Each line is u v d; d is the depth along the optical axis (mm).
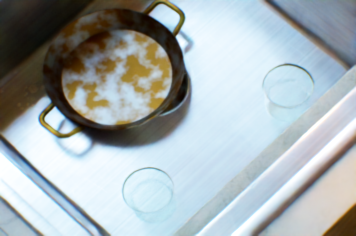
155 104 1232
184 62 1254
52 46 1239
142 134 1226
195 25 1269
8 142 1236
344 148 1020
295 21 1253
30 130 1240
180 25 1231
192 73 1248
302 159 1020
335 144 1021
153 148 1218
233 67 1246
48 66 1235
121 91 1242
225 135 1216
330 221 999
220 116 1225
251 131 1215
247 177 1052
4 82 1264
